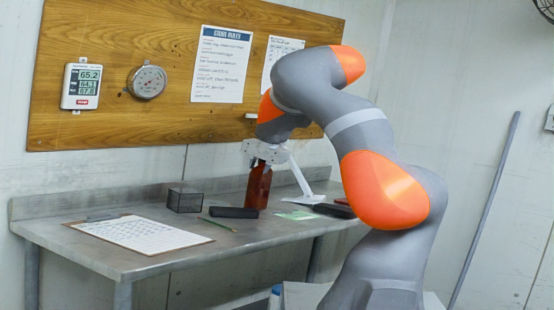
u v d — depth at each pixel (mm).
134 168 1805
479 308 2507
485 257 2480
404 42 2614
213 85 1938
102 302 1845
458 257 2552
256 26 2012
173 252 1423
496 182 2354
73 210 1650
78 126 1595
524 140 2348
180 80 1827
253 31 2008
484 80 2422
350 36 2476
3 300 1559
